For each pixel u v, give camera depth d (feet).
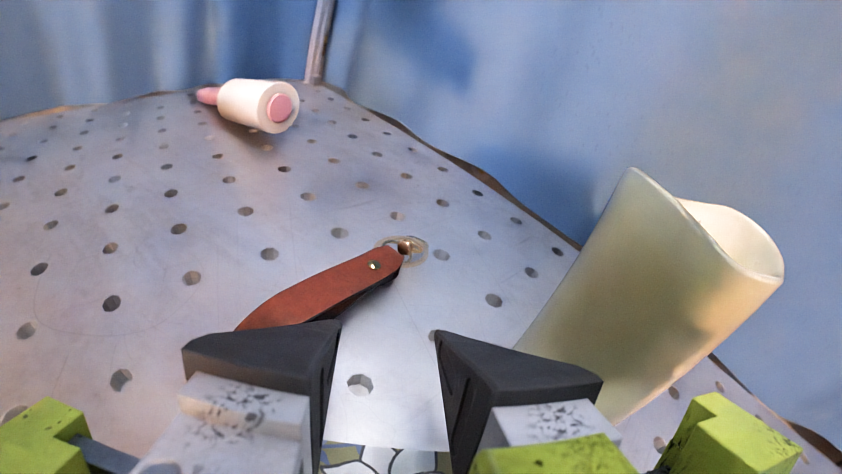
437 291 0.664
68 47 0.840
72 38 0.829
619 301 0.303
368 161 1.074
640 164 0.765
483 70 1.084
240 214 0.730
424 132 1.345
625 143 0.776
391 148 1.209
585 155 0.882
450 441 0.235
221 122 1.101
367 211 0.837
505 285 0.727
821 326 0.409
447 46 1.139
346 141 1.172
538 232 0.964
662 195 0.256
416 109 1.373
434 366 0.515
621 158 0.797
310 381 0.165
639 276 0.280
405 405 0.444
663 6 0.564
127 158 0.761
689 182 0.687
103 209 0.569
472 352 0.263
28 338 0.289
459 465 0.200
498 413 0.168
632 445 0.418
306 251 0.665
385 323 0.567
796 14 0.360
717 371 0.598
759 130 0.502
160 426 0.298
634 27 0.646
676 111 0.647
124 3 0.901
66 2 0.735
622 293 0.300
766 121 0.483
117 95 1.095
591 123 0.839
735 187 0.587
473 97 1.150
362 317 0.565
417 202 0.931
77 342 0.327
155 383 0.342
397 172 1.056
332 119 1.339
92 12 0.812
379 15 1.322
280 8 1.506
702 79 0.570
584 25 0.761
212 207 0.695
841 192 0.369
